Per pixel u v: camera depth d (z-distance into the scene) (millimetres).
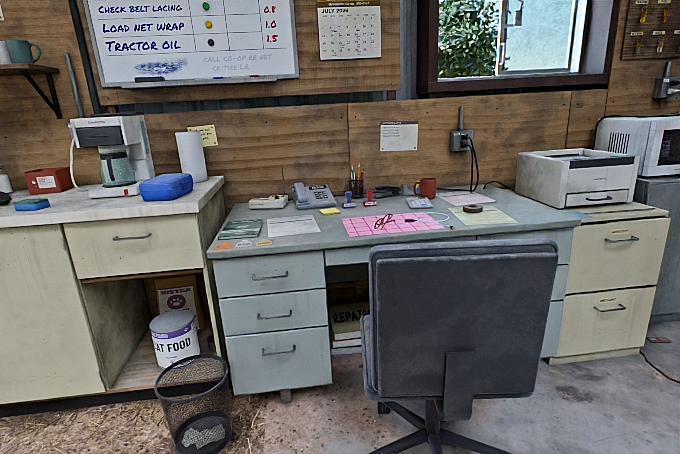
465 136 1998
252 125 1951
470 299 893
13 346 1534
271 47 1853
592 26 2140
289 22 1831
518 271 863
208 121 1922
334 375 1831
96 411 1691
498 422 1515
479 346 943
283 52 1866
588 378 1721
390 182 2120
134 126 1617
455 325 921
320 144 2017
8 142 1846
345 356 1965
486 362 961
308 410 1628
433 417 1314
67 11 1721
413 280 877
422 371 976
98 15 1735
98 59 1782
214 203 1793
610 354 1843
